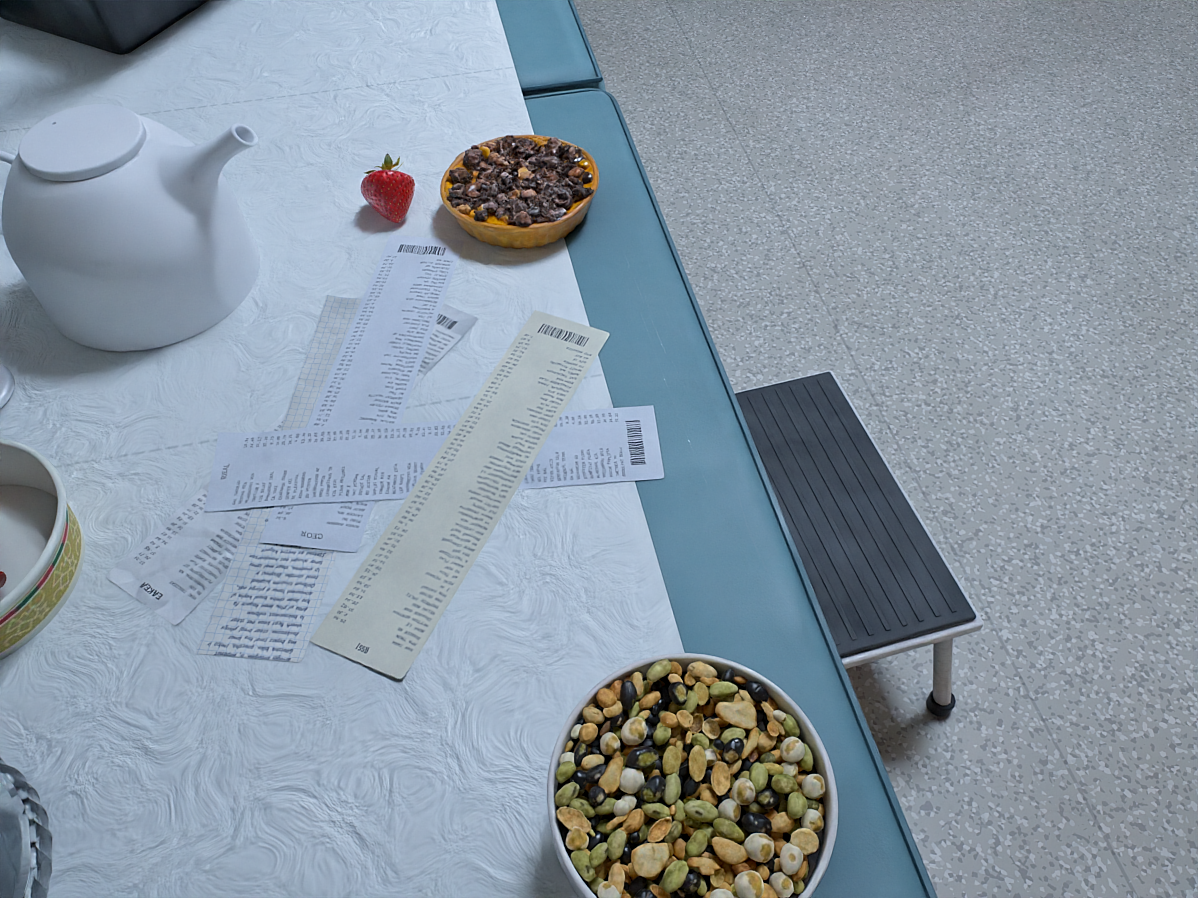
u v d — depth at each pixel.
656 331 0.640
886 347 1.584
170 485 0.566
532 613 0.508
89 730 0.473
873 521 1.097
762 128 1.985
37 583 0.490
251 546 0.536
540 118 0.800
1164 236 1.745
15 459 0.543
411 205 0.729
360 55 0.867
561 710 0.474
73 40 0.885
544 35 0.887
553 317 0.649
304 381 0.613
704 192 1.854
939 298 1.655
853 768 0.454
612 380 0.613
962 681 1.215
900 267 1.708
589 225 0.711
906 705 1.196
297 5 0.927
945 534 1.353
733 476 0.563
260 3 0.930
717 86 2.087
